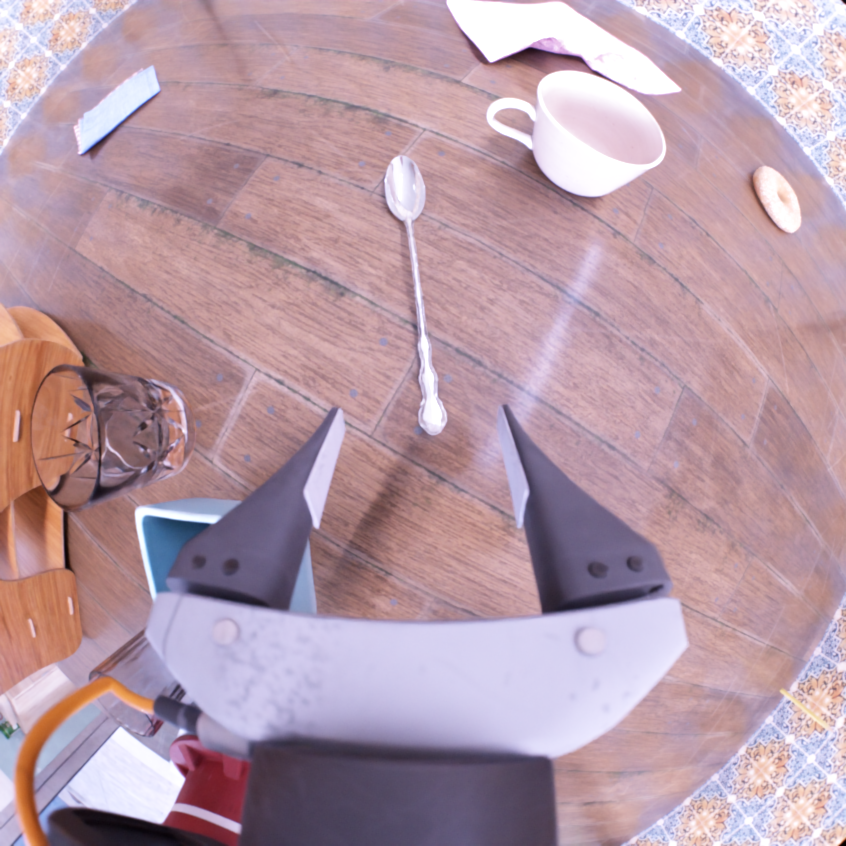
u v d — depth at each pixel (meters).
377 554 0.236
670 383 0.231
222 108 0.223
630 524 0.235
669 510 0.234
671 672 0.240
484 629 0.058
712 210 0.225
